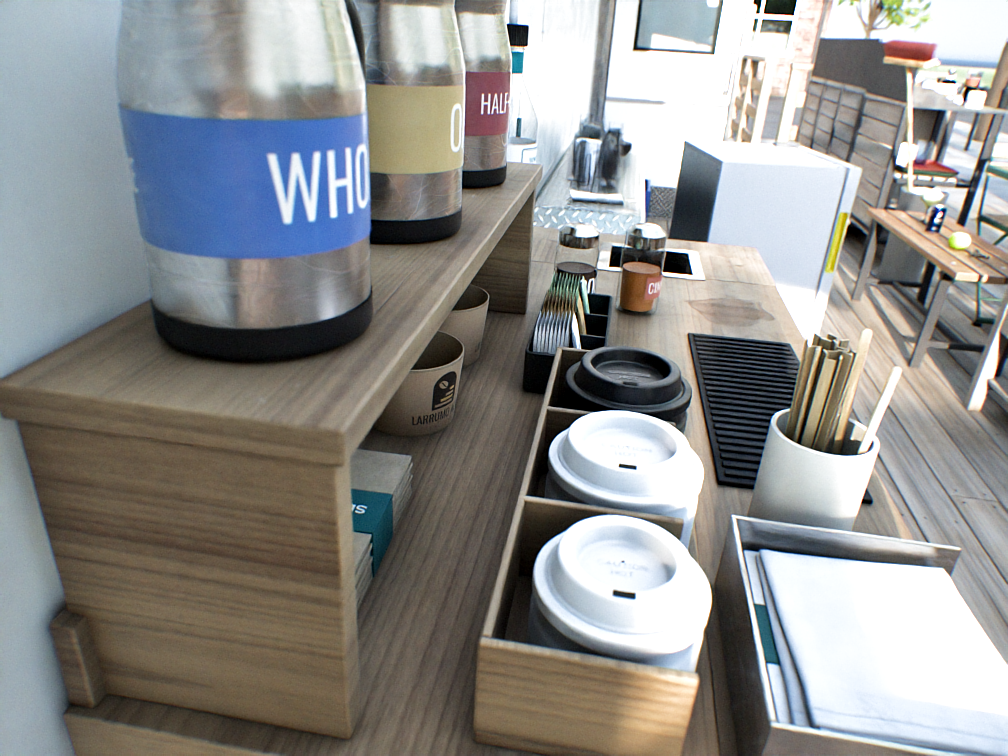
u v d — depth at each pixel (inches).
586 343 27.12
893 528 19.70
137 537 11.69
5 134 10.95
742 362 28.76
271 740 12.93
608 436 17.98
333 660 12.15
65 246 12.43
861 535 15.95
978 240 127.83
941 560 15.86
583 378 20.67
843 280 163.69
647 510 15.90
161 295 11.55
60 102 11.92
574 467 16.67
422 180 17.78
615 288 36.93
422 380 21.52
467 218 21.23
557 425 19.77
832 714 12.16
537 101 72.31
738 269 41.23
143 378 11.01
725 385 26.73
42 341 12.18
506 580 13.72
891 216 142.19
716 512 19.91
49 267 12.13
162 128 10.09
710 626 16.03
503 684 12.33
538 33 66.97
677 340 31.06
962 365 122.74
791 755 11.55
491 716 12.72
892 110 165.04
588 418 17.96
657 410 19.73
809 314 99.47
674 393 20.34
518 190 25.30
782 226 93.22
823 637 13.77
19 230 11.43
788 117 253.26
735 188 90.87
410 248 18.11
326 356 12.09
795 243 94.28
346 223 11.57
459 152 18.51
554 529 15.97
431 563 17.39
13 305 11.49
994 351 103.03
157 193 10.62
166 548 11.69
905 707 12.41
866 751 11.24
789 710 12.51
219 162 10.18
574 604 12.71
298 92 10.19
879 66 176.87
